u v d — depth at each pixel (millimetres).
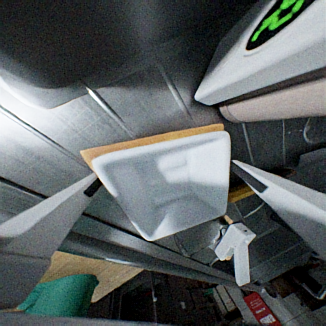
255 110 78
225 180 80
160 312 1467
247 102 77
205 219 99
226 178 78
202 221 98
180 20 63
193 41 77
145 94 84
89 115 81
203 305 1963
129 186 72
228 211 200
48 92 70
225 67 62
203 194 106
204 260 286
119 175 63
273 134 139
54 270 272
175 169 96
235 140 128
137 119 91
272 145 148
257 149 144
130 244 163
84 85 73
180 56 79
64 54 54
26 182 91
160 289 1664
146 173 88
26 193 92
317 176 228
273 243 506
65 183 100
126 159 58
